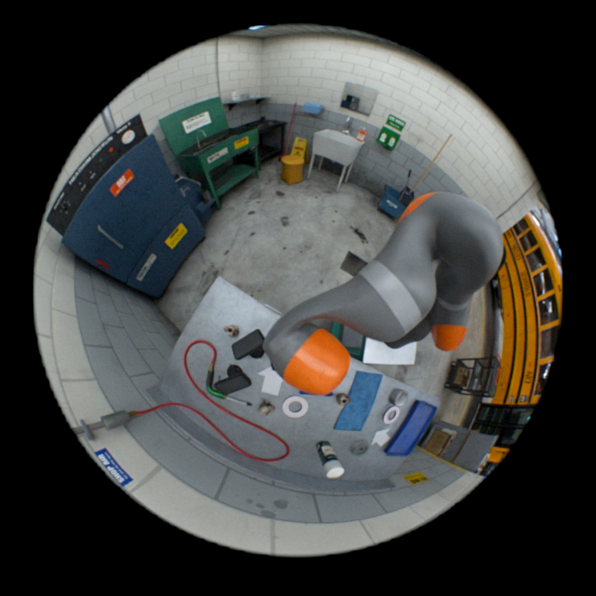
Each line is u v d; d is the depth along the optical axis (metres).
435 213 0.165
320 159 2.195
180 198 0.981
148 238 0.880
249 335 0.522
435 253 0.204
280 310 1.523
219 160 1.223
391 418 0.504
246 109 1.274
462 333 0.277
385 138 1.249
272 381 0.536
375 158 1.661
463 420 1.069
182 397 0.454
